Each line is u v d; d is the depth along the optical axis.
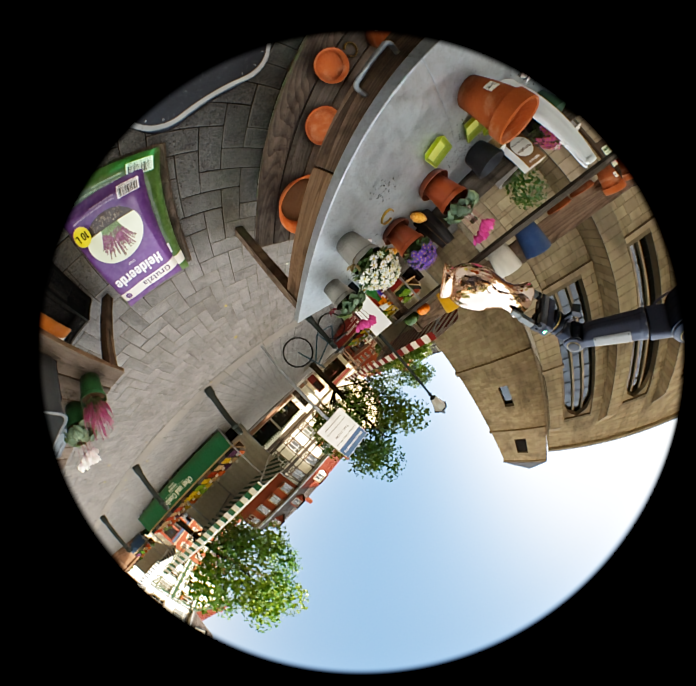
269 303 1.544
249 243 0.555
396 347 7.271
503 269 0.379
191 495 1.503
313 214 0.276
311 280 0.428
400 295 3.797
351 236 0.330
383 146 0.113
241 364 2.031
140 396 0.419
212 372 1.433
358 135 0.085
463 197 0.271
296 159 0.290
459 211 0.268
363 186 0.202
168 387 0.767
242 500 1.992
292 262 0.445
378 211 0.316
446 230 0.460
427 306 0.742
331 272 0.477
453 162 0.190
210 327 0.974
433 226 0.465
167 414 0.861
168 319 0.512
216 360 1.365
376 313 0.716
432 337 2.961
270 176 0.304
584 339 0.114
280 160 0.256
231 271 0.784
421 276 4.839
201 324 0.850
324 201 0.209
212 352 1.212
